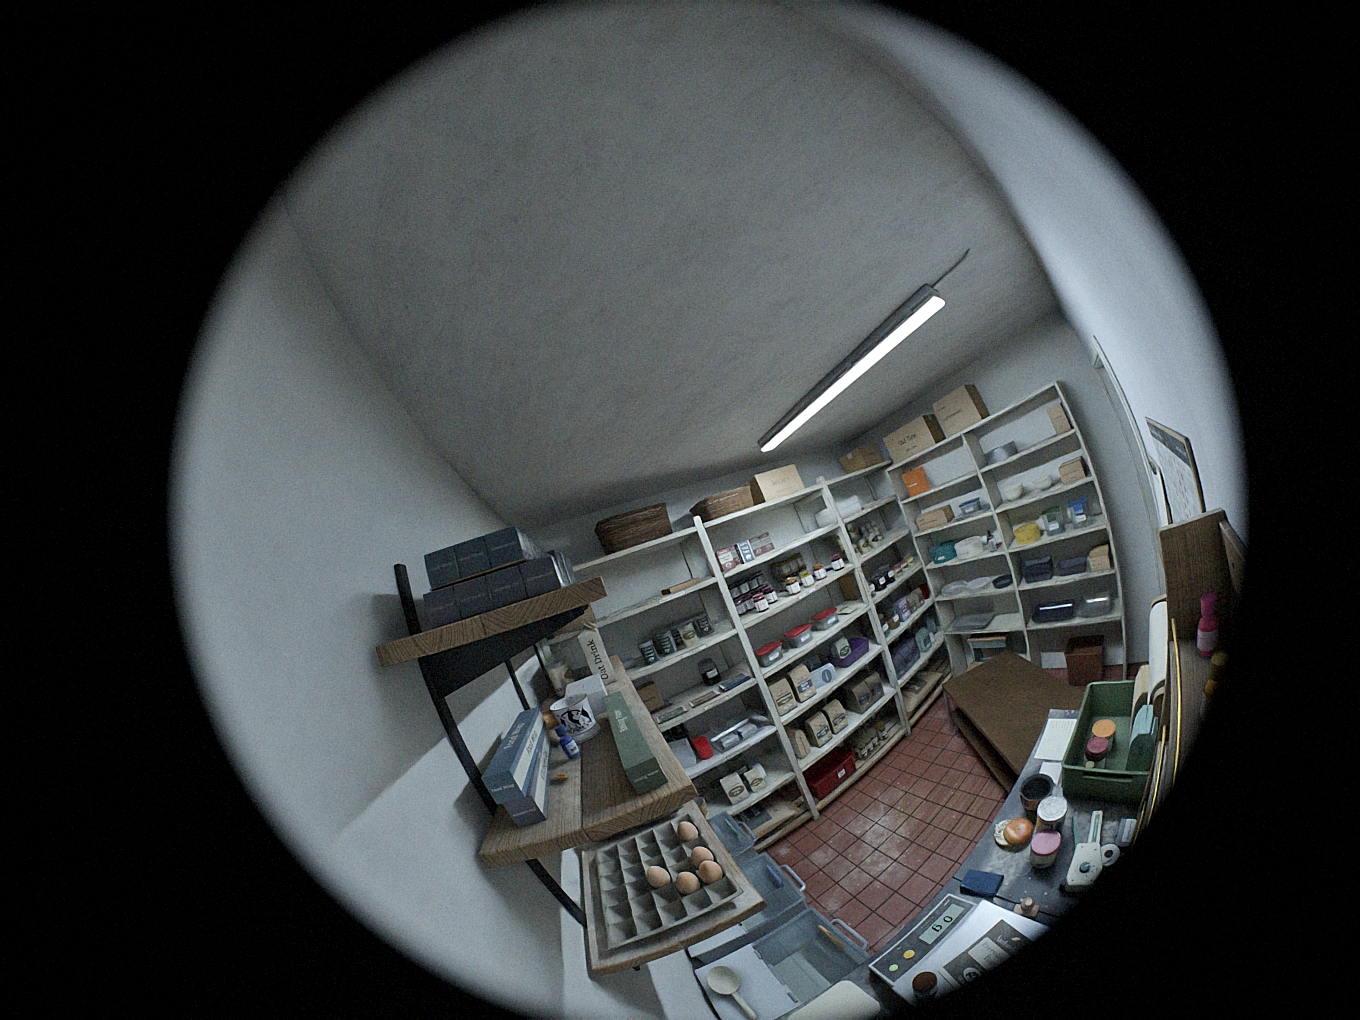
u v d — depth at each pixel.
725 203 0.412
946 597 2.213
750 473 2.506
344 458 0.293
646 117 0.228
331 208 0.119
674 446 1.488
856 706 1.908
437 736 0.317
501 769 0.310
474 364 0.542
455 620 0.336
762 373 1.101
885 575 2.374
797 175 0.372
